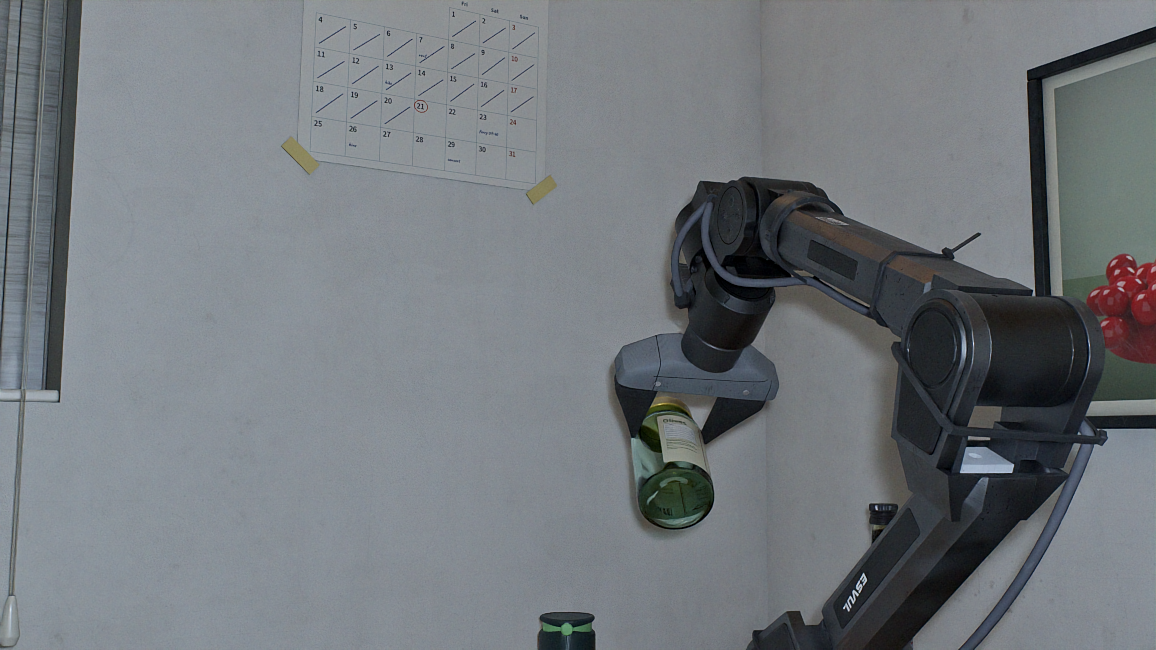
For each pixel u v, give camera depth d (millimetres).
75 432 1063
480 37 1314
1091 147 1057
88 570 1058
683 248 918
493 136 1310
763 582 1444
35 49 1262
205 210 1142
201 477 1116
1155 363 988
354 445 1196
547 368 1319
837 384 1354
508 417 1288
